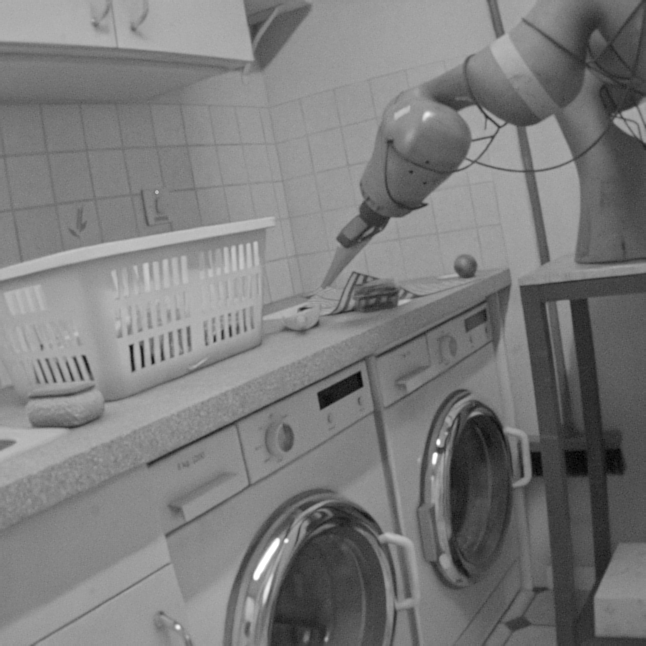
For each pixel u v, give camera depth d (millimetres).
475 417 1693
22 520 727
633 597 1387
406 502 1460
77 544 782
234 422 1100
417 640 1486
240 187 2009
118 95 1608
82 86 1445
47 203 1477
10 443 880
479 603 1737
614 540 1856
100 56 1258
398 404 1462
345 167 2055
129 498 854
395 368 1455
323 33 1998
